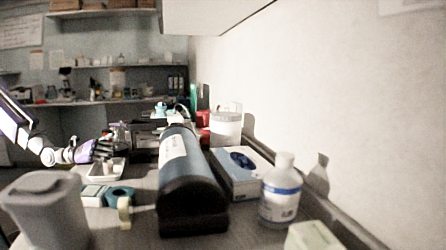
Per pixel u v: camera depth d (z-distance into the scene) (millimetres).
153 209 458
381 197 287
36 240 251
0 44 2240
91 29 2569
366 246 284
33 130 625
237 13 702
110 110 2362
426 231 207
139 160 697
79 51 2612
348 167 359
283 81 569
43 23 2358
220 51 1203
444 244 178
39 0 2219
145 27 2744
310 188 455
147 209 456
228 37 1037
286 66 548
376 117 299
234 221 429
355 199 339
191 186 350
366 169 319
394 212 261
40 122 2247
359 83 327
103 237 351
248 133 844
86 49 2630
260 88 715
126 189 485
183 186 346
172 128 707
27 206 225
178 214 359
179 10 665
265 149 701
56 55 2539
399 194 257
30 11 2247
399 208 254
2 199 221
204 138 837
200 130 1145
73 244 275
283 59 559
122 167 618
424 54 212
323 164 427
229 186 512
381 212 284
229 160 599
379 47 279
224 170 545
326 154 418
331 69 389
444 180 195
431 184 211
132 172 634
